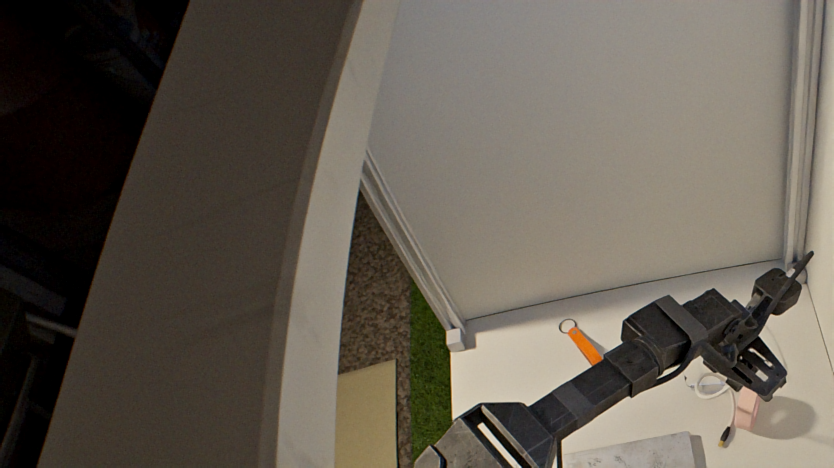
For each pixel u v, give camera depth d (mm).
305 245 76
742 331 836
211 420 64
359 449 1919
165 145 82
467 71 784
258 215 75
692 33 817
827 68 839
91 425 64
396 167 892
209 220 75
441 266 1108
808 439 1162
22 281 2020
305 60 88
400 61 735
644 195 1077
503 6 711
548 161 966
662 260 1232
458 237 1059
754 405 1111
